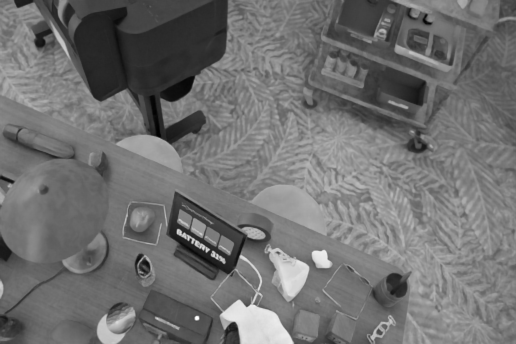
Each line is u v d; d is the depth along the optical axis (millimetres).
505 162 2744
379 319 1273
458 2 1964
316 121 2724
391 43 2298
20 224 947
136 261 1192
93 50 1563
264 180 2479
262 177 2487
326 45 2703
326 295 1288
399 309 1294
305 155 2594
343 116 2768
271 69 2884
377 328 1254
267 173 2504
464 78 3050
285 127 2674
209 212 1170
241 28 3029
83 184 1009
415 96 2581
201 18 1680
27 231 943
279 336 1210
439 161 2688
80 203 981
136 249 1285
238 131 2619
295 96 2800
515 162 2753
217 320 1217
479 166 2705
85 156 1410
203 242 1235
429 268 2344
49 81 2626
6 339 1107
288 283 1254
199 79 2772
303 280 1264
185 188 1398
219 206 1382
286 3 3202
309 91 2615
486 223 2518
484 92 3009
